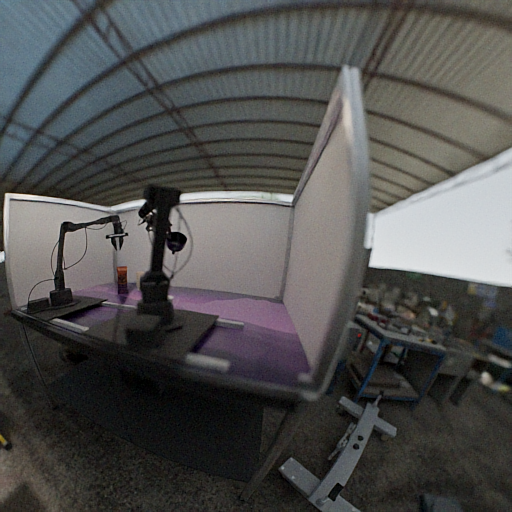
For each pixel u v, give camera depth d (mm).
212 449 833
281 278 1281
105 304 851
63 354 1413
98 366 1398
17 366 1389
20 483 441
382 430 914
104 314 736
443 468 465
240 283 1384
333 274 380
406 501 420
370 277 9757
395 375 1492
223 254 1338
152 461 902
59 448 787
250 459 780
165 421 983
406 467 636
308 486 654
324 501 496
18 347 1741
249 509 658
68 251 1087
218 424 1001
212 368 423
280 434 442
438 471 470
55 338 547
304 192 721
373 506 494
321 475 806
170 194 382
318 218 509
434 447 661
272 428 1217
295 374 422
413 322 1536
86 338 516
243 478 678
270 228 1172
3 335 1938
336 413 1320
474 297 2103
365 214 212
